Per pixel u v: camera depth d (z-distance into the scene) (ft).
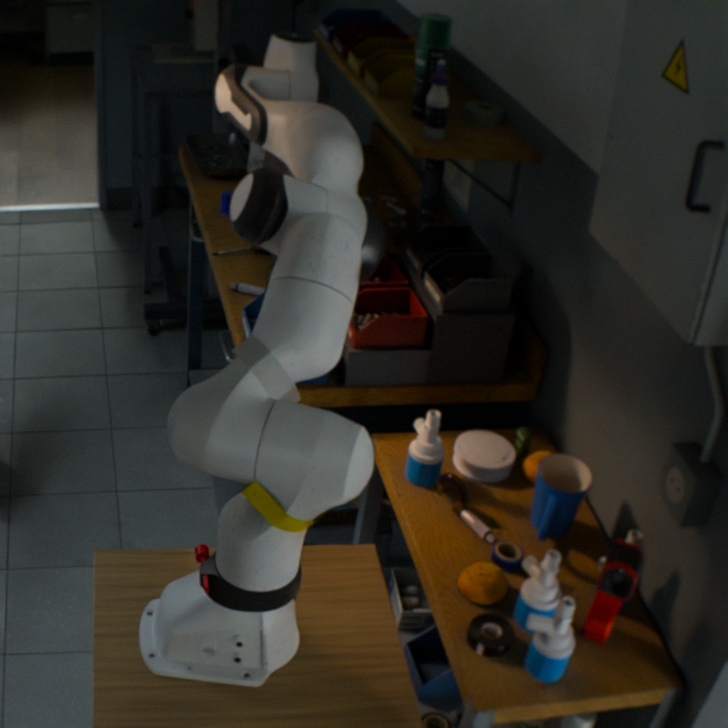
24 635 8.537
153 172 14.545
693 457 4.182
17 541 9.436
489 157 5.747
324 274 4.110
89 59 20.579
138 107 13.961
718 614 4.124
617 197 4.218
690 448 4.233
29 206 15.063
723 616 4.081
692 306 3.684
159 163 14.463
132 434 10.616
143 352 11.817
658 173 3.836
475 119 6.040
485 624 4.662
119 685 4.678
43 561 9.218
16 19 22.016
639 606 4.749
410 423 6.197
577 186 5.326
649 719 4.481
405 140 5.859
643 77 3.841
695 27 3.378
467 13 6.599
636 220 4.071
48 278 13.290
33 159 16.545
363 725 4.413
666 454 4.586
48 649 8.405
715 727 4.295
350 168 4.484
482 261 5.889
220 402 4.129
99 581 5.208
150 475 10.090
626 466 5.004
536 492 5.112
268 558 4.335
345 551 5.289
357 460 3.946
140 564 5.291
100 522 9.590
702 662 4.205
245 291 6.864
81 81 19.765
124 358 11.733
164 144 14.290
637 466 4.885
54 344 12.026
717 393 4.017
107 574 5.245
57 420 10.859
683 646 4.427
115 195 14.724
